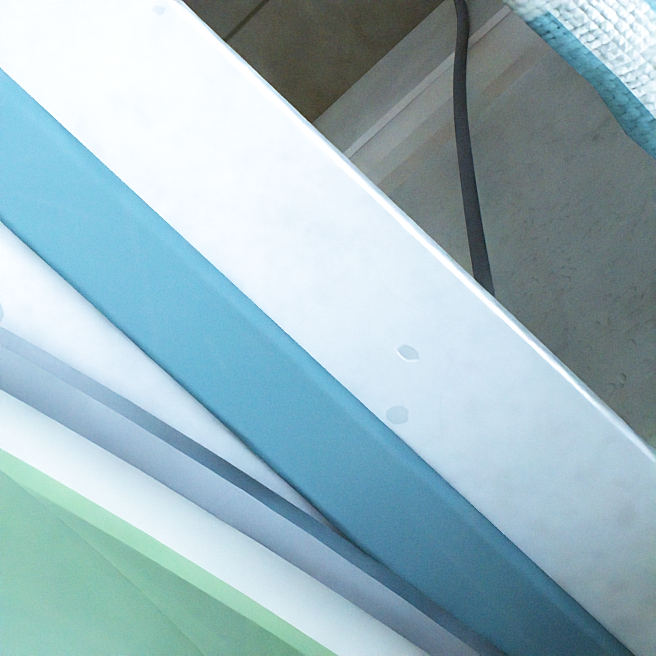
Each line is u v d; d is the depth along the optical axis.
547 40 0.210
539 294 0.707
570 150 0.798
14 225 0.236
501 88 0.940
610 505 0.241
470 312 0.234
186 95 0.229
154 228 0.233
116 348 0.244
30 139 0.231
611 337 0.629
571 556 0.245
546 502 0.242
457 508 0.241
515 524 0.244
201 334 0.237
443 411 0.240
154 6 0.226
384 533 0.244
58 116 0.233
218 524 0.232
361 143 1.013
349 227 0.233
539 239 0.749
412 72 1.028
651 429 0.560
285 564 0.233
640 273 0.648
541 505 0.243
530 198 0.793
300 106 1.135
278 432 0.241
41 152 0.231
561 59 0.904
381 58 1.116
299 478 0.243
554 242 0.734
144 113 0.231
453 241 0.832
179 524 0.226
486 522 0.242
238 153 0.231
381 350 0.238
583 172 0.765
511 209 0.802
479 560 0.243
